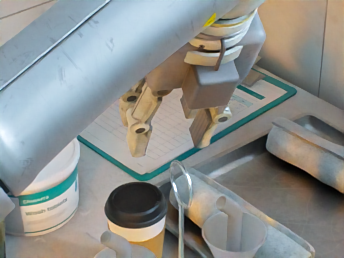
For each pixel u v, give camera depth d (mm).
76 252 884
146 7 411
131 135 628
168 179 956
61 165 885
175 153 1036
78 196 945
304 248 817
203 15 432
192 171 930
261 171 1001
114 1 409
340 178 931
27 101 392
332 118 1110
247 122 1104
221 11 442
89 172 1011
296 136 986
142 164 1017
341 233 897
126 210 781
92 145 1057
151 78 548
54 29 405
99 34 405
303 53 1207
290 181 982
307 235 896
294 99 1155
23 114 391
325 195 957
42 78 395
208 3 429
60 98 399
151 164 1016
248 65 560
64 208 908
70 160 890
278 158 1024
